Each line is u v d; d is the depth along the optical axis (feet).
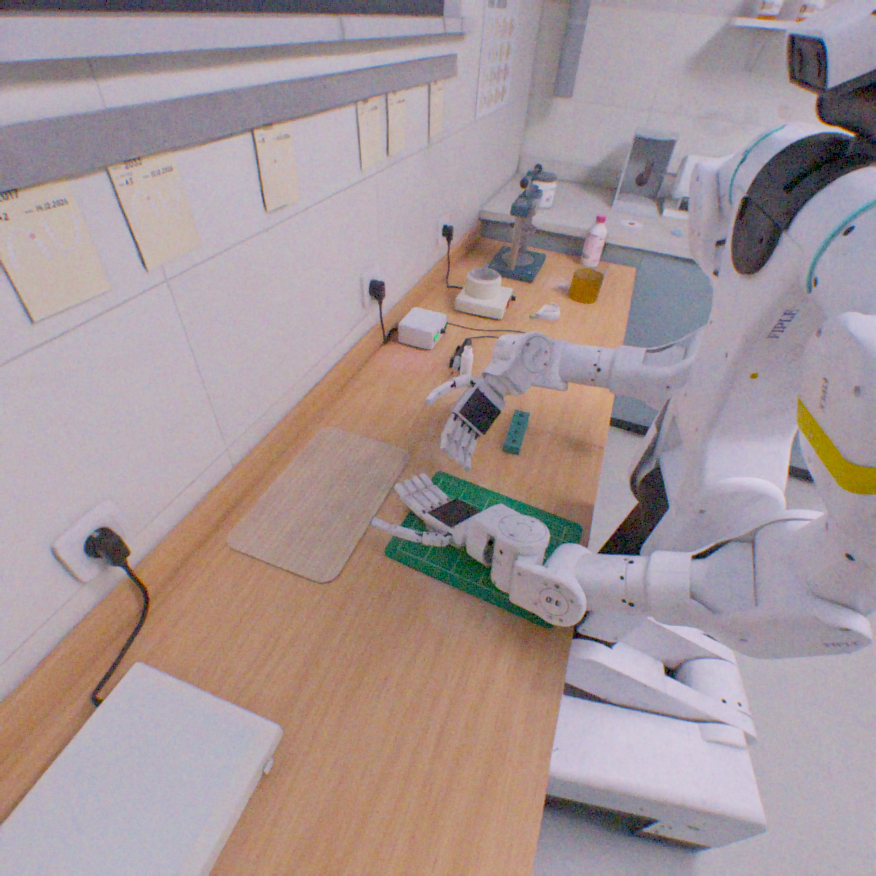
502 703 2.091
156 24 1.554
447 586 2.489
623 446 7.334
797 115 5.936
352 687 2.099
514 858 1.714
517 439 3.256
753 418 1.784
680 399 2.174
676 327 6.111
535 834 1.768
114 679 2.060
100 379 1.824
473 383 2.860
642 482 2.571
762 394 1.711
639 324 6.254
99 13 1.512
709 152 6.467
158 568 2.318
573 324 4.643
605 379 2.862
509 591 2.314
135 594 2.223
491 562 2.488
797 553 1.533
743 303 1.595
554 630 2.351
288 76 2.300
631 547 2.597
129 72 1.609
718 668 3.665
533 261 5.454
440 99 3.963
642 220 6.090
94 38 1.398
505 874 1.681
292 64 2.302
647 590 1.894
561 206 6.299
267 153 2.292
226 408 2.555
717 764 3.184
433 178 4.342
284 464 3.045
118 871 1.533
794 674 4.918
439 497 2.817
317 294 3.076
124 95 1.615
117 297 1.795
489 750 1.956
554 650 2.278
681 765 3.167
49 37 1.297
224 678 2.092
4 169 1.327
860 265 1.067
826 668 4.986
